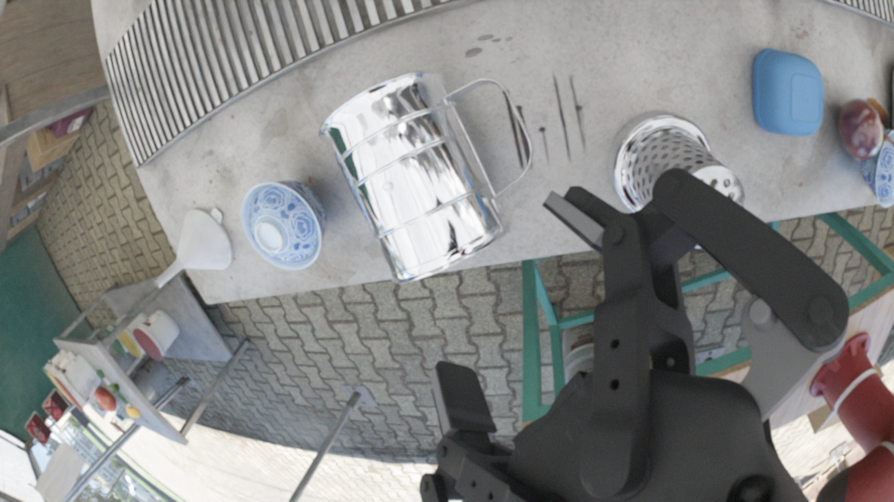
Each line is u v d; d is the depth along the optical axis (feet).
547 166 1.142
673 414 0.184
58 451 3.208
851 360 1.228
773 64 0.684
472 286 4.641
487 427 0.430
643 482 0.176
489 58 0.980
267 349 6.291
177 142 1.281
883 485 0.452
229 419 9.103
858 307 1.180
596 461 0.193
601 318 0.249
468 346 5.262
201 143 1.271
